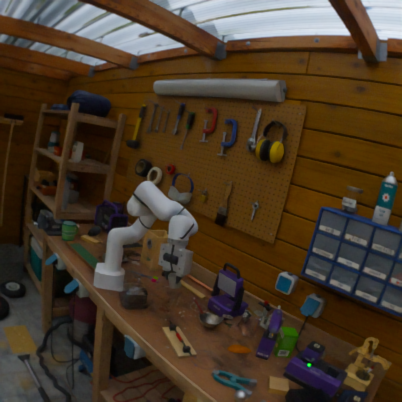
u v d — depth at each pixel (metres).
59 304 2.330
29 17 1.474
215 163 1.605
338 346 1.092
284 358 1.068
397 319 0.954
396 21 0.860
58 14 1.458
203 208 1.651
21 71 2.807
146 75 2.133
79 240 1.817
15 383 1.397
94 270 1.451
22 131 3.049
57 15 1.473
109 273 1.329
